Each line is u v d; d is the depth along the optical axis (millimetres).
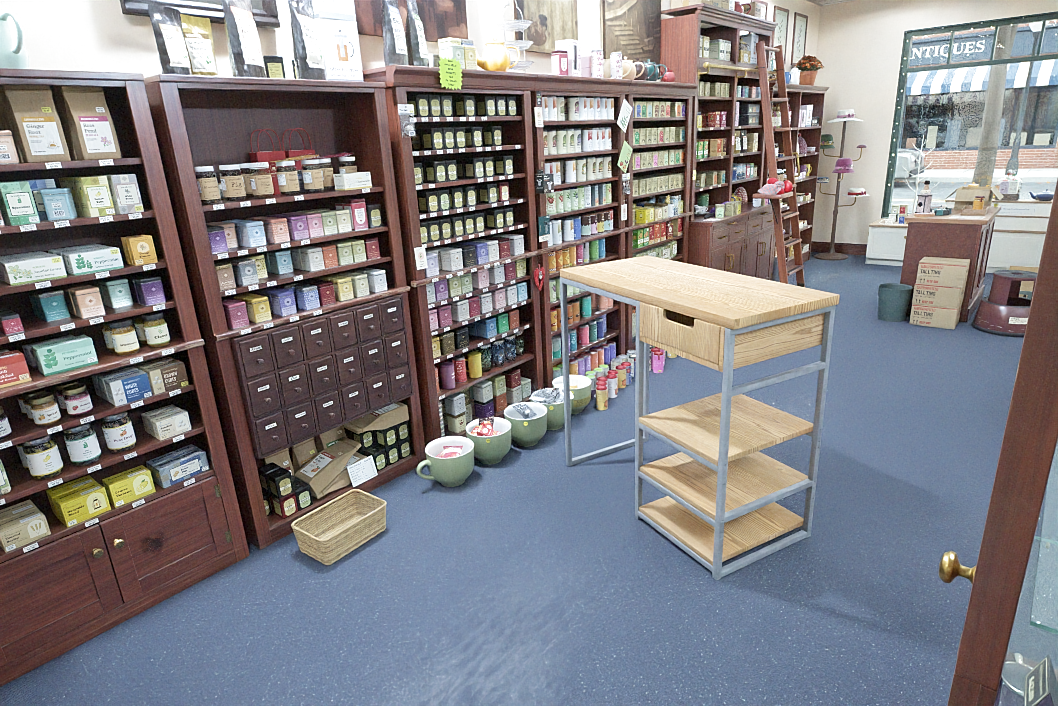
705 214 5413
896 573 2284
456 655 2021
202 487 2377
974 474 2888
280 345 2486
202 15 2339
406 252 2969
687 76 4735
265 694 1912
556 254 3847
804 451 3169
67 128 1991
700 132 5520
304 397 2607
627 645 2025
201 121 2413
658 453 3224
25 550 1996
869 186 7496
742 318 1986
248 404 2427
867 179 7490
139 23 2229
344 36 2683
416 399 3130
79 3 2091
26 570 1989
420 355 3118
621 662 1961
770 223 5930
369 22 2875
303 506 2766
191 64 2290
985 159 8397
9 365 1880
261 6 2508
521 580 2348
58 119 1891
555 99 3575
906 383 3920
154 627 2209
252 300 2411
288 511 2712
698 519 2550
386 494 2976
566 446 3113
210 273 2267
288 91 2609
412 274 2985
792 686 1846
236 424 2437
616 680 1897
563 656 1995
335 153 2867
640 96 4173
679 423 2453
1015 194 6244
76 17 2091
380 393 2907
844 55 7294
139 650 2109
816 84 7558
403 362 2982
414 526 2715
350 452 2922
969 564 2310
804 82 6845
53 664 2069
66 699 1931
